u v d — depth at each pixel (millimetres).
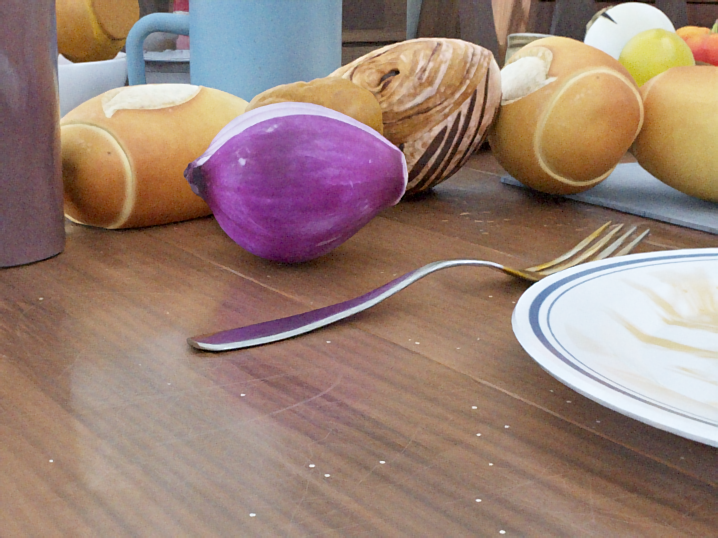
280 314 408
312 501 266
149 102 538
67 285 443
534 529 253
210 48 621
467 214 573
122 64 696
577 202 605
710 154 554
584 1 1612
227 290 437
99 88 679
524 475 280
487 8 1500
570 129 557
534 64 591
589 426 310
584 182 583
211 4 613
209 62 623
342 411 320
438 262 420
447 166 583
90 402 325
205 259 484
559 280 380
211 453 292
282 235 445
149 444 297
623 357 325
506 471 282
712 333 363
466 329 392
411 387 338
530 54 609
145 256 487
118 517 258
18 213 464
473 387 338
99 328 391
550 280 379
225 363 358
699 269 405
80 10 660
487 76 566
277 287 441
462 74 558
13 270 465
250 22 607
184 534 250
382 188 454
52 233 480
